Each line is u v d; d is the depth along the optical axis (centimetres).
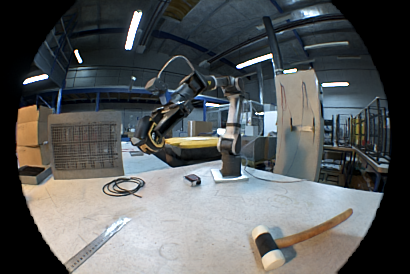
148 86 29.0
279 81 113.4
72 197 25.7
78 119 39.5
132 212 28.3
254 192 41.9
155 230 23.1
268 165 354.2
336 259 6.6
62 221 14.1
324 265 7.3
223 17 449.9
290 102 106.9
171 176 58.7
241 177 53.1
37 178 20.6
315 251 11.6
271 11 337.1
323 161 304.3
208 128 346.8
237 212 31.0
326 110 539.4
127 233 20.2
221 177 53.9
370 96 253.0
